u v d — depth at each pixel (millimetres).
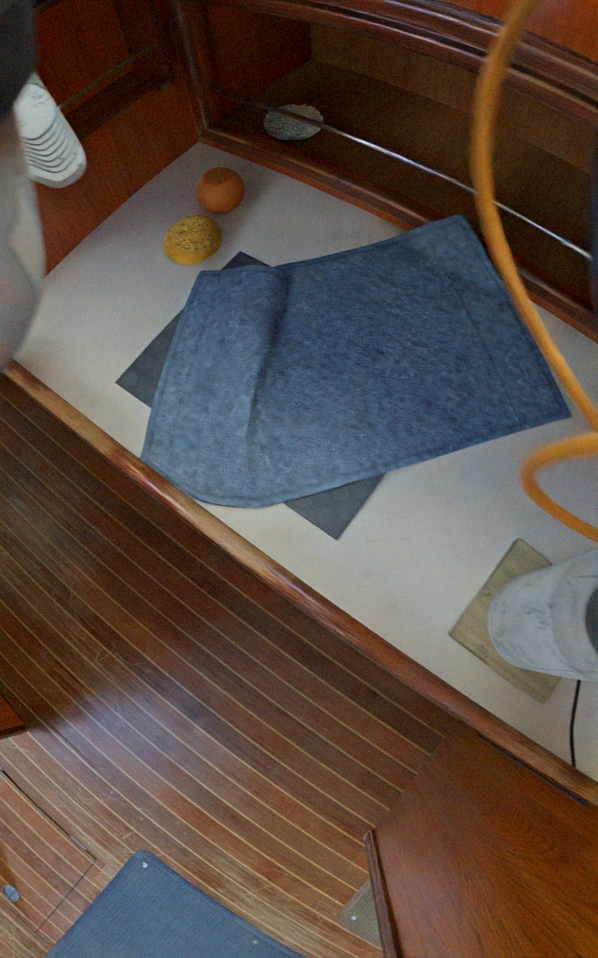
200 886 1152
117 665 1325
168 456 510
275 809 1210
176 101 559
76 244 598
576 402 190
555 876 486
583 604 260
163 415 518
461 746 1093
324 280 559
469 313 542
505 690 441
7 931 1093
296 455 501
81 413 497
